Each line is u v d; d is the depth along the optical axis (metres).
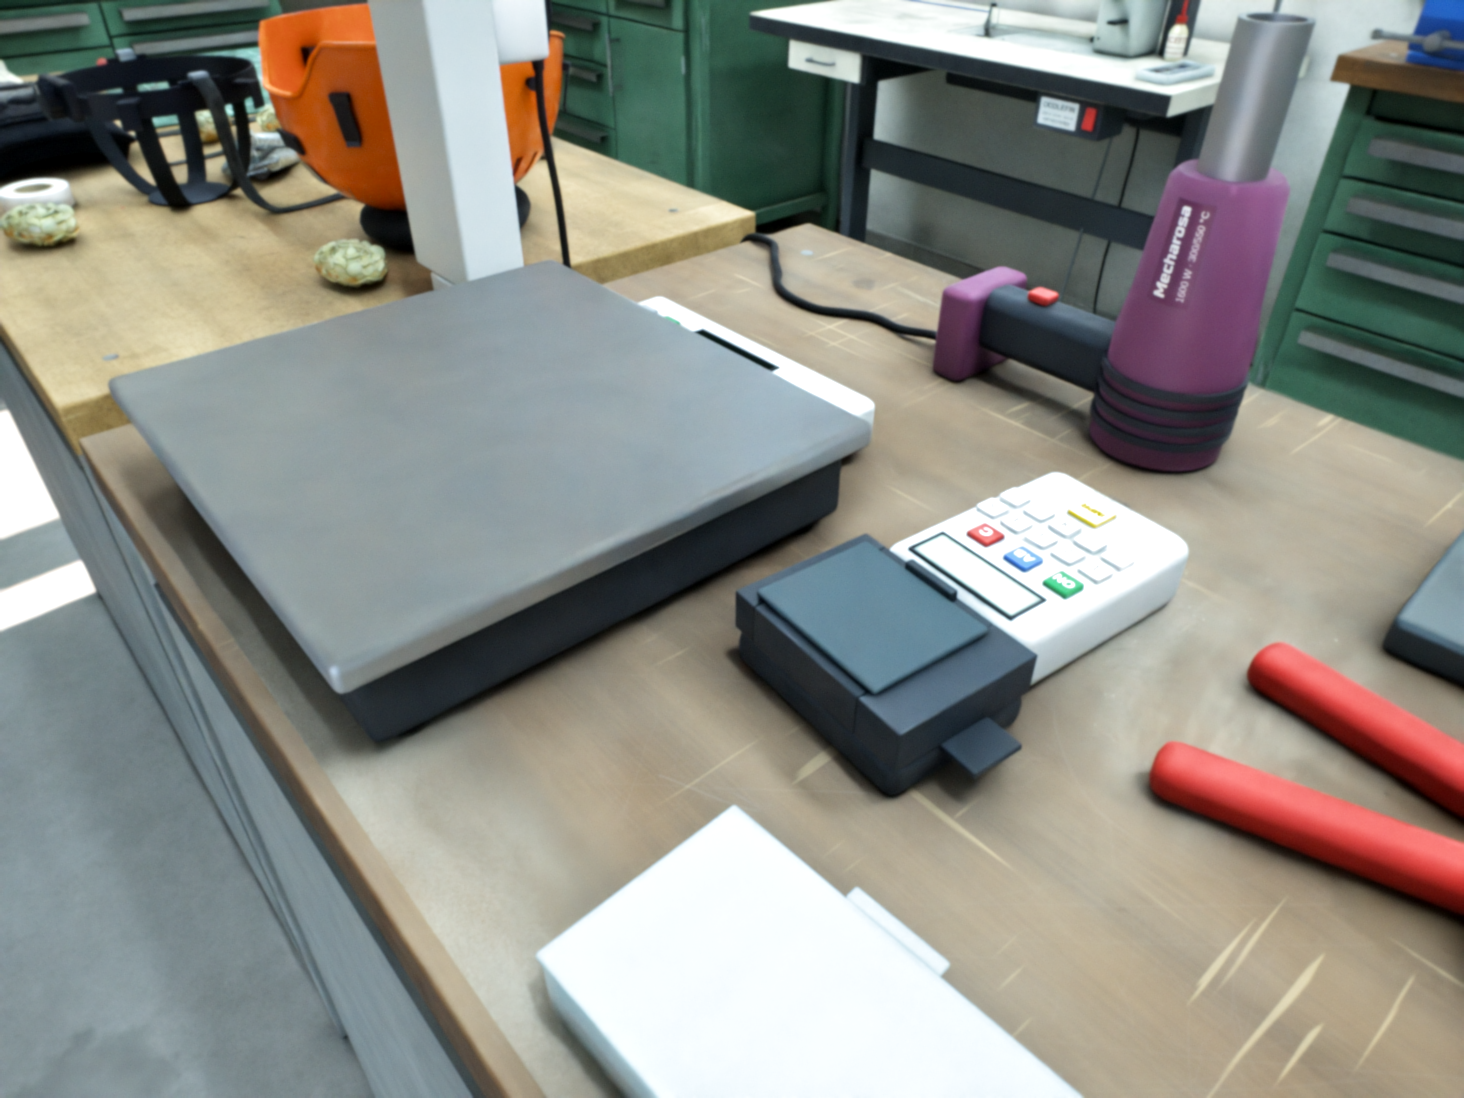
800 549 0.556
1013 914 0.373
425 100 0.699
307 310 0.819
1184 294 0.559
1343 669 0.480
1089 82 1.989
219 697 0.600
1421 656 0.475
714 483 0.484
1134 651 0.490
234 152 0.983
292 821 0.547
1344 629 0.503
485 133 0.716
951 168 2.726
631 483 0.484
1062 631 0.452
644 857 0.393
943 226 3.118
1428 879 0.367
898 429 0.664
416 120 0.722
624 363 0.589
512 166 0.906
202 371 0.579
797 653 0.433
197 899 1.388
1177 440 0.603
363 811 0.411
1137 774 0.427
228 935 1.344
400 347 0.605
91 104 0.923
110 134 1.127
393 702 0.419
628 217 1.005
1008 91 2.345
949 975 0.354
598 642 0.494
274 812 0.620
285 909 1.067
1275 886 0.383
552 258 0.914
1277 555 0.553
